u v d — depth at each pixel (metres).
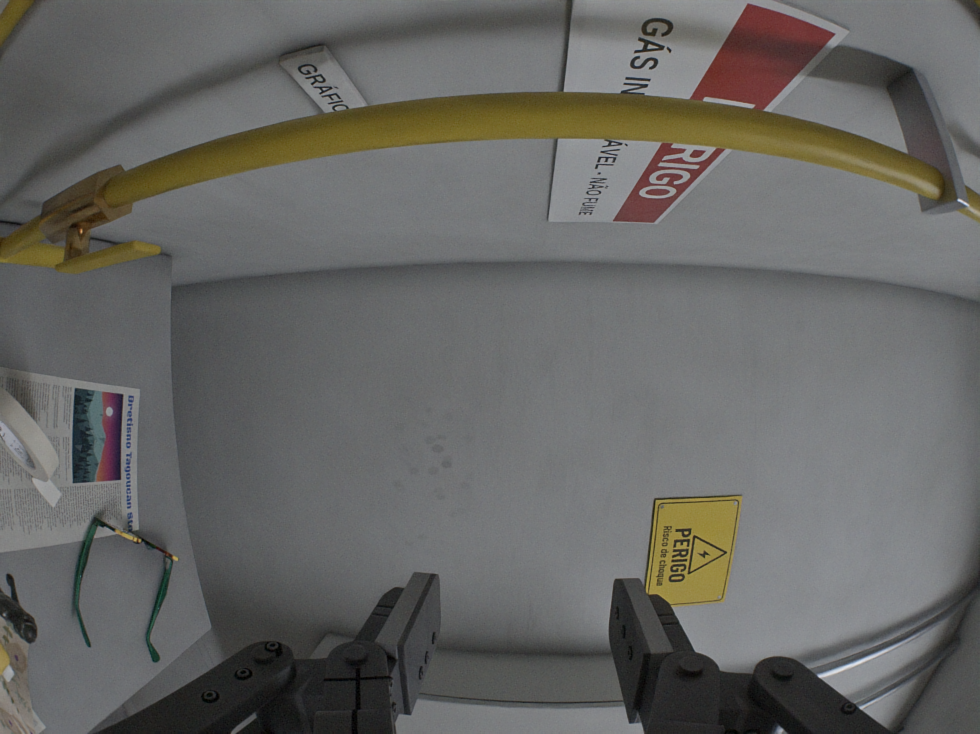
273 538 0.699
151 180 0.128
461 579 0.665
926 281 0.471
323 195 0.322
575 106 0.110
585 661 0.635
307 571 0.696
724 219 0.364
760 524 0.608
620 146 0.235
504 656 0.659
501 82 0.177
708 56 0.136
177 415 0.706
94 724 0.218
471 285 0.632
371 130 0.118
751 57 0.129
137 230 0.341
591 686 0.571
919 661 0.566
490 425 0.643
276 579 0.706
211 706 0.052
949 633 0.547
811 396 0.586
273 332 0.671
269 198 0.316
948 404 0.545
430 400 0.650
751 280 0.586
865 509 0.582
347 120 0.117
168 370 0.462
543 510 0.643
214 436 0.699
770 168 0.239
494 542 0.655
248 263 0.560
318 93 0.169
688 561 0.621
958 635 0.516
